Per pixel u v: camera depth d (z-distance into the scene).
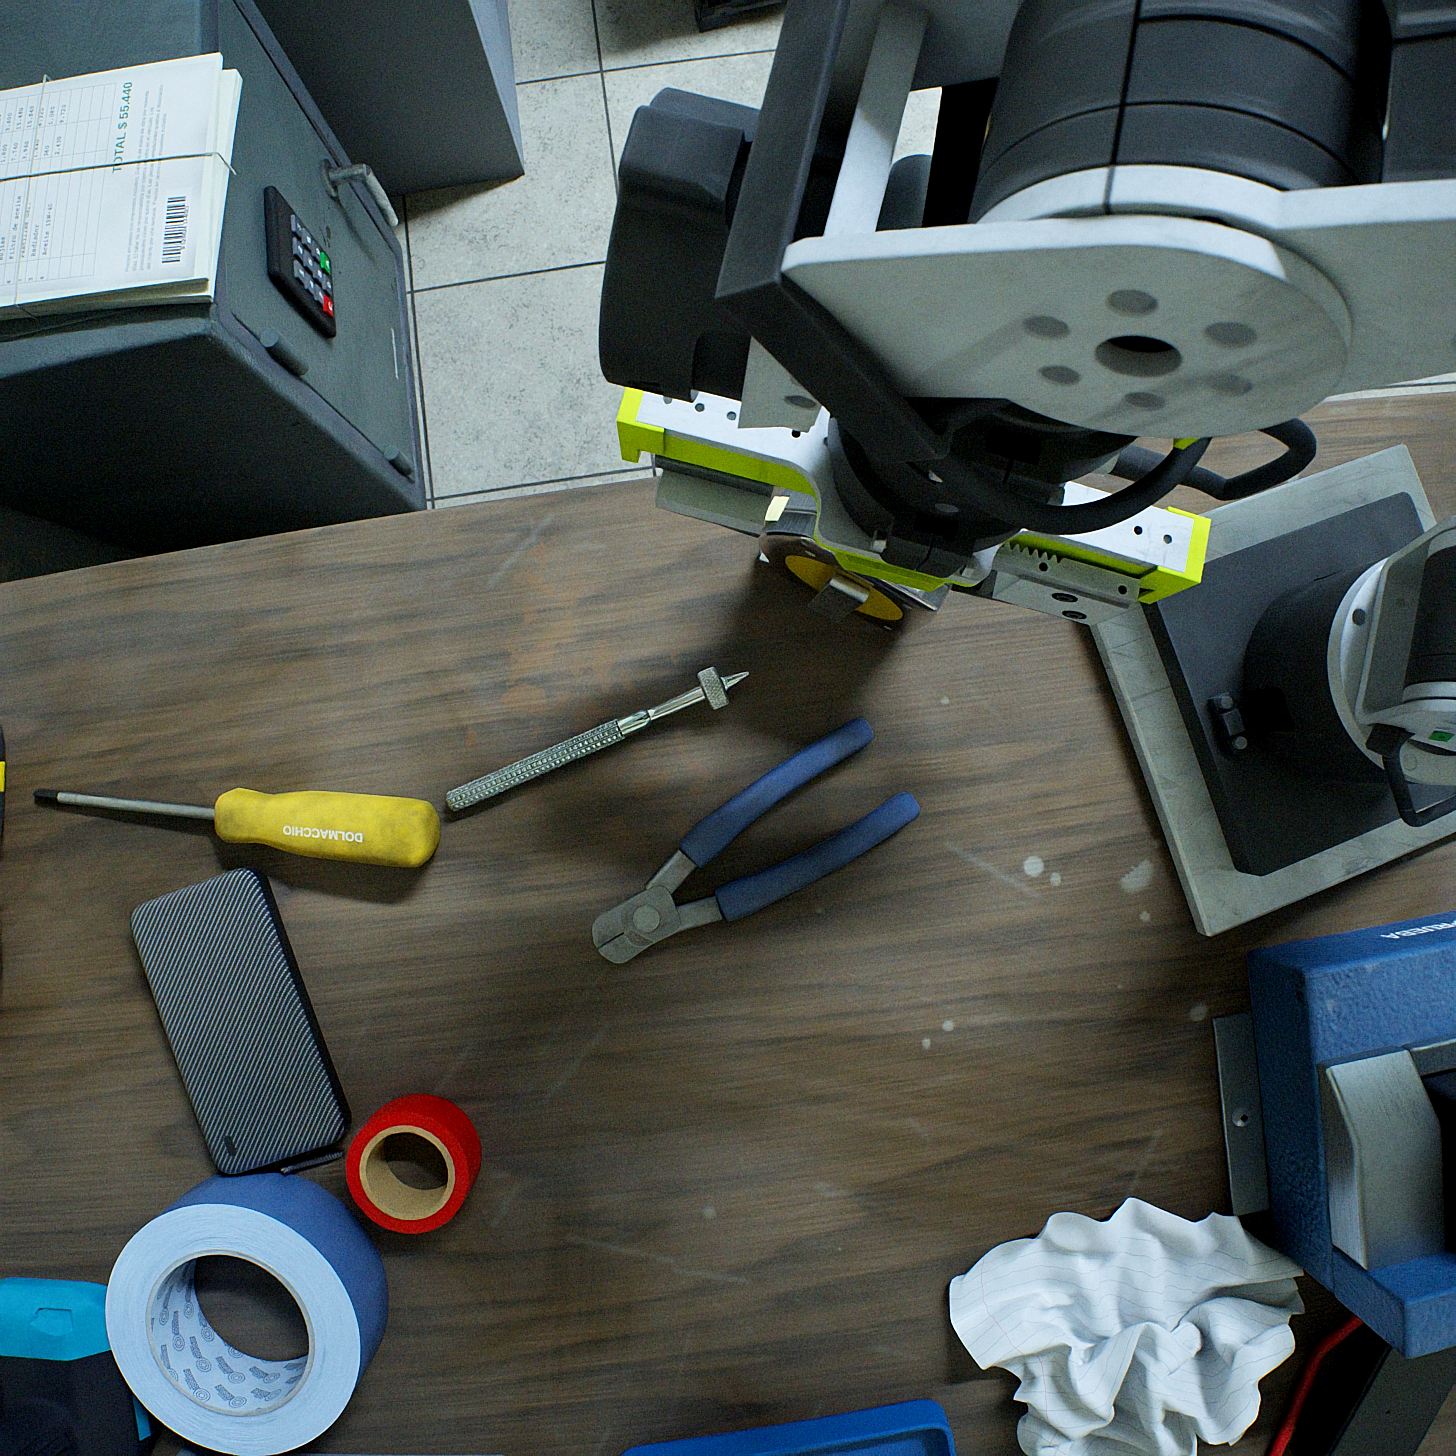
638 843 0.426
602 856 0.426
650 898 0.413
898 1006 0.424
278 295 0.876
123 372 0.756
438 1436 0.415
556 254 1.355
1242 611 0.404
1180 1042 0.423
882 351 0.146
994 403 0.161
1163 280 0.107
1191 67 0.101
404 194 1.357
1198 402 0.134
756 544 0.432
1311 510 0.421
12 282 0.691
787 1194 0.420
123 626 0.430
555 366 1.349
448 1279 0.419
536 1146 0.421
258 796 0.412
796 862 0.414
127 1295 0.380
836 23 0.131
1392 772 0.326
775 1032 0.423
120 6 0.733
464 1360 0.417
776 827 0.427
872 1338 0.418
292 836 0.403
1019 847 0.427
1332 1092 0.362
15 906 0.425
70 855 0.426
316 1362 0.379
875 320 0.137
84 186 0.694
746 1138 0.421
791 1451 0.394
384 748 0.428
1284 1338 0.372
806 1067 0.423
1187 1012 0.424
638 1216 0.420
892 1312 0.418
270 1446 0.377
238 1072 0.406
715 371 0.189
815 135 0.131
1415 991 0.375
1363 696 0.330
